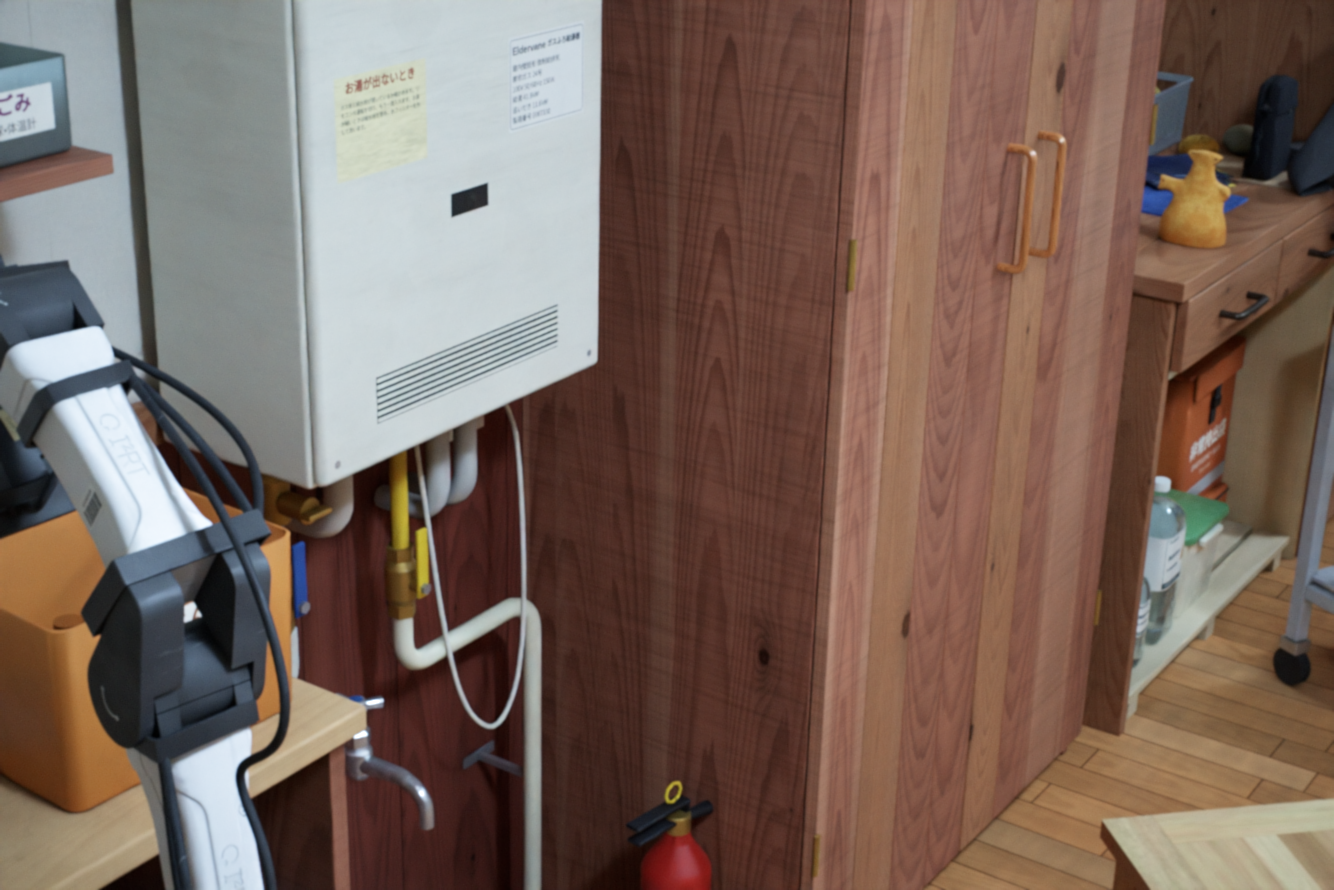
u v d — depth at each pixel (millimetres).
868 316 2429
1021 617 3081
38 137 1775
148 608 1200
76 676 1614
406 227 2051
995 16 2521
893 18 2306
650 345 2564
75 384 1268
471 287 2161
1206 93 4022
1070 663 3313
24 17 1924
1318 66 3881
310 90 1894
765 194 2397
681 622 2674
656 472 2621
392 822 2698
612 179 2519
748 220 2422
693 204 2461
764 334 2459
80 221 2037
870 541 2580
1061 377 2986
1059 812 3294
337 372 2017
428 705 2703
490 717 2830
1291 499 4155
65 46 1971
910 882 2964
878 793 2790
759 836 2710
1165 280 3203
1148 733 3533
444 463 2428
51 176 1757
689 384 2547
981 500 2846
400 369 2096
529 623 2669
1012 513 2953
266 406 2046
